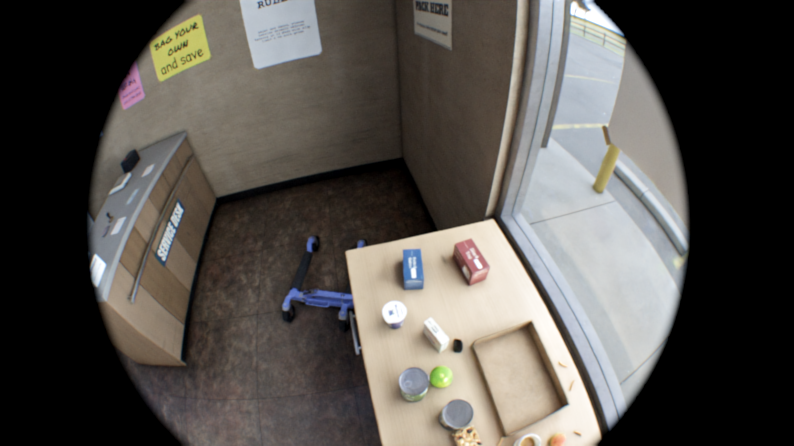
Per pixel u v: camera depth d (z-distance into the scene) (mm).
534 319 817
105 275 943
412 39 1660
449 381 678
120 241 1114
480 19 851
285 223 2440
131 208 1319
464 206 1509
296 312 1829
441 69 1356
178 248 1797
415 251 966
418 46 1591
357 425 1309
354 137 2578
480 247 1040
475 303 882
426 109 1771
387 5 1784
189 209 2057
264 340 1684
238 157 2412
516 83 827
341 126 2469
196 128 2083
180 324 1588
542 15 609
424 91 1718
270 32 1730
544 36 663
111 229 1199
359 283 968
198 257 2080
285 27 1736
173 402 1292
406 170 2803
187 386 1402
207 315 1810
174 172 1866
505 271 956
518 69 790
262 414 1334
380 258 1037
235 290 1966
